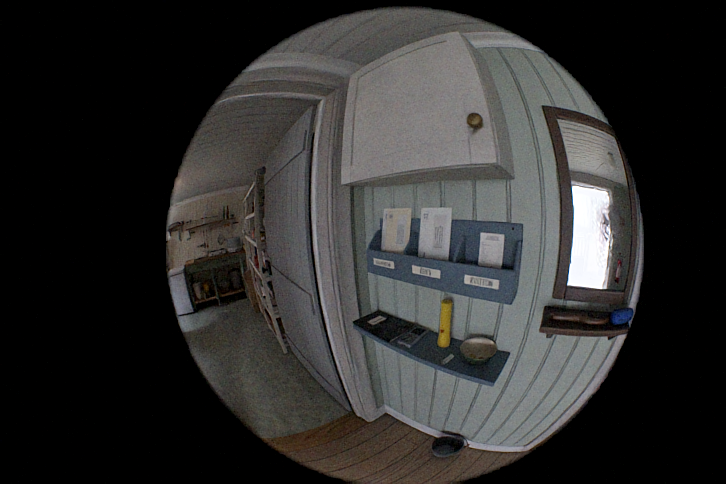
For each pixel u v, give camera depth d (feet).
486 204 1.834
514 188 1.620
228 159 4.216
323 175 2.436
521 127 1.406
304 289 3.176
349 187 2.620
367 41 1.390
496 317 1.905
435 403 2.650
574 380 1.131
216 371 2.637
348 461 1.736
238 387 2.745
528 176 1.502
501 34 0.746
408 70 1.355
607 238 0.970
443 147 1.321
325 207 2.475
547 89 1.002
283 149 3.374
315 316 3.078
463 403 2.277
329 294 2.751
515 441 1.521
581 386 0.990
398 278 2.320
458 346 2.087
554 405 1.242
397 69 1.426
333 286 2.646
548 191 1.400
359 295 3.022
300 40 0.825
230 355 4.063
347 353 2.851
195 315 5.014
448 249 2.091
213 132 1.905
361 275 3.014
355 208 2.815
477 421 2.117
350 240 2.735
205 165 3.315
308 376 4.661
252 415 1.936
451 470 1.440
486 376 1.514
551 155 1.287
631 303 0.603
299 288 3.216
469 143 1.193
